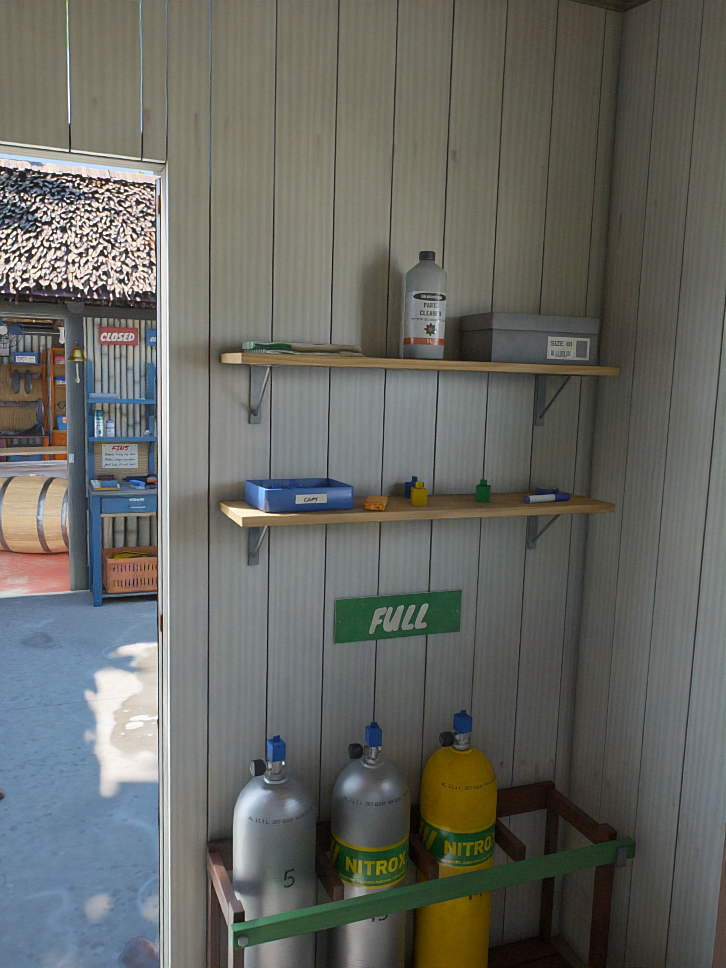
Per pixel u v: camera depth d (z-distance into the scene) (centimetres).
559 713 226.0
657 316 193.4
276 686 193.9
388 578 200.7
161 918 203.2
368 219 185.8
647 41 194.3
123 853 271.6
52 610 538.7
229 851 192.4
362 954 187.9
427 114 187.4
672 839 193.0
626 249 202.9
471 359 192.0
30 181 705.7
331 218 182.6
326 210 182.0
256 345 164.9
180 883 192.2
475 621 212.1
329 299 185.1
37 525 668.8
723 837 178.6
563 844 233.2
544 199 201.5
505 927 229.7
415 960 205.4
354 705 202.2
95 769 327.7
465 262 196.1
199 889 194.1
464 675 212.7
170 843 189.9
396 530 199.7
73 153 163.8
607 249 209.6
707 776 182.5
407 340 181.4
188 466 178.9
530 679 220.7
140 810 298.3
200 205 172.0
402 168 187.1
